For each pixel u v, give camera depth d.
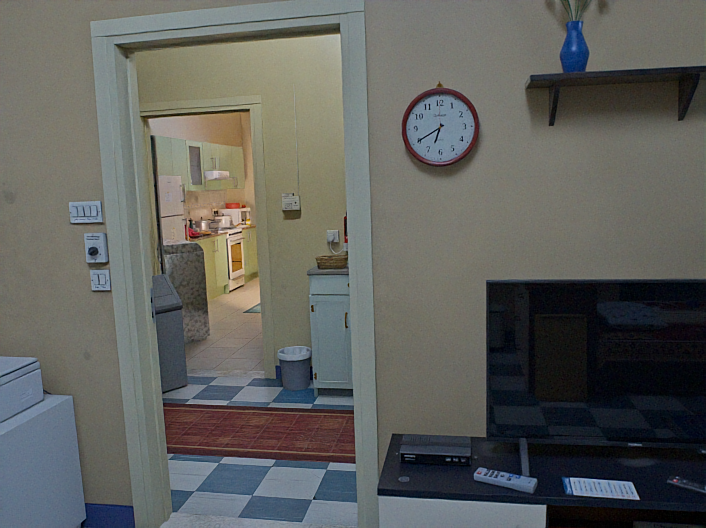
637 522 1.931
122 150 2.314
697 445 1.872
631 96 1.955
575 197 2.031
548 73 1.992
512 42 1.999
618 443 1.917
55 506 2.366
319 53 4.147
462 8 2.013
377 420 2.274
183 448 3.345
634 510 2.047
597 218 2.028
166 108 4.394
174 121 7.925
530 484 1.784
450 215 2.117
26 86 2.351
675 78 1.863
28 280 2.471
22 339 2.517
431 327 2.186
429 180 2.114
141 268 2.447
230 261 8.221
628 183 1.994
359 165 2.139
